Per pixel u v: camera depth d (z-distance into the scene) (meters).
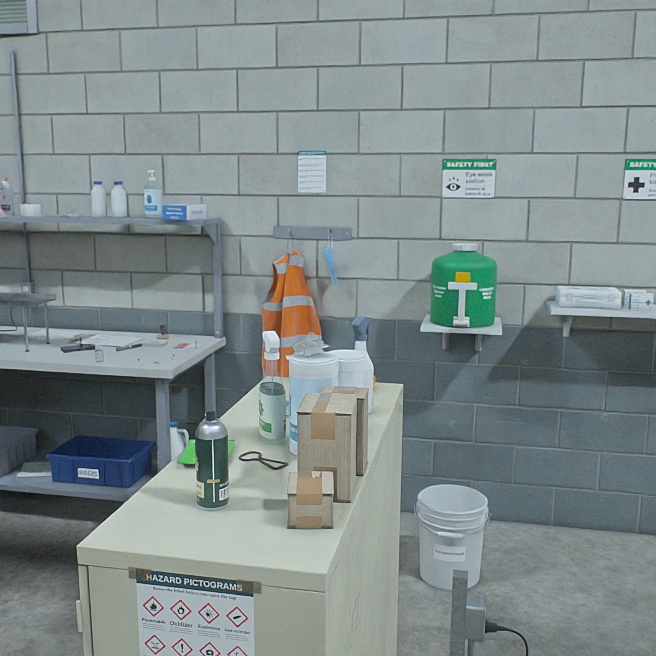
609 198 3.460
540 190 3.510
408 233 3.672
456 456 3.837
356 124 3.622
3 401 4.320
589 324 3.581
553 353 3.640
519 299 3.624
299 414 1.513
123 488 3.744
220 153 3.791
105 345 3.717
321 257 3.782
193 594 1.312
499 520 3.855
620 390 3.609
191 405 4.084
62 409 4.252
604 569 3.381
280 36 3.616
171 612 1.328
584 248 3.519
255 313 3.910
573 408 3.671
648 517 3.698
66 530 3.730
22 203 4.032
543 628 2.932
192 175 3.837
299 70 3.628
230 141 3.764
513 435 3.756
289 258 3.782
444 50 3.479
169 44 3.733
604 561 3.452
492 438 3.781
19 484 3.786
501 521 3.852
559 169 3.475
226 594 1.299
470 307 3.363
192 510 1.489
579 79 3.386
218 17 3.659
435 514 3.147
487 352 3.704
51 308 4.145
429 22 3.469
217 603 1.306
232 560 1.294
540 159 3.484
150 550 1.328
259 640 1.304
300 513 1.404
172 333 4.026
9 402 4.314
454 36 3.457
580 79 3.385
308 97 3.644
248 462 1.744
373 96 3.582
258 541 1.363
